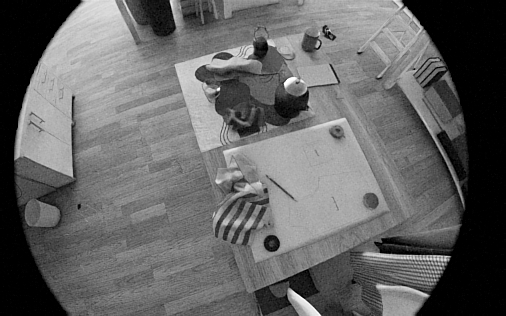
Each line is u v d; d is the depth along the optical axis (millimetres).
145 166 1781
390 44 2334
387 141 1871
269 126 894
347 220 764
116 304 1411
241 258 722
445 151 1648
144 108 1979
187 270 1510
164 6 1992
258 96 946
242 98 942
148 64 2172
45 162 1365
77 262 1503
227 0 2192
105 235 1583
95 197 1686
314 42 990
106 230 1597
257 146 864
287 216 770
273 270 708
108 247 1553
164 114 1955
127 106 1989
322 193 799
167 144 1850
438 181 1738
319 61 1024
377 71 2163
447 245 514
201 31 2341
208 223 1626
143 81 2092
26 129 1206
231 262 1532
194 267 1518
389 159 847
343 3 2596
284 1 2562
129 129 1902
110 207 1660
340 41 2309
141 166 1781
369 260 680
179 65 1009
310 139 875
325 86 970
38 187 1525
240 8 2464
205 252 1554
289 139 875
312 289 1384
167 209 1660
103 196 1690
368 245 1565
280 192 800
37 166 1310
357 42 2315
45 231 1574
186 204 1674
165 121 1929
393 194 796
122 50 2259
